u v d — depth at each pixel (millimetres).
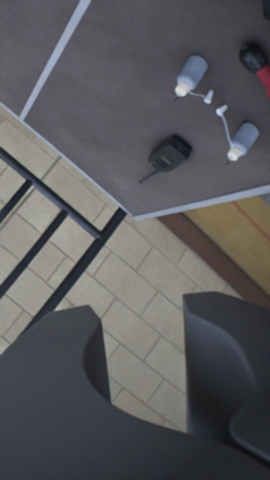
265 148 639
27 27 857
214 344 96
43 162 2771
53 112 1113
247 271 2789
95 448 63
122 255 2749
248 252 2570
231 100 615
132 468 56
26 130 2787
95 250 1302
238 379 82
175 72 660
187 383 128
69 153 1266
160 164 876
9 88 1177
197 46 578
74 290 2676
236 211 2306
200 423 108
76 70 869
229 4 475
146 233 2793
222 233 2637
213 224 2634
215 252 2821
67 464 60
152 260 2771
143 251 2772
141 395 2628
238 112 624
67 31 774
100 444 63
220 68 579
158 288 2749
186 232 2812
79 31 751
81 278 2693
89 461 60
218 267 2808
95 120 991
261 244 2371
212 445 56
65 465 60
